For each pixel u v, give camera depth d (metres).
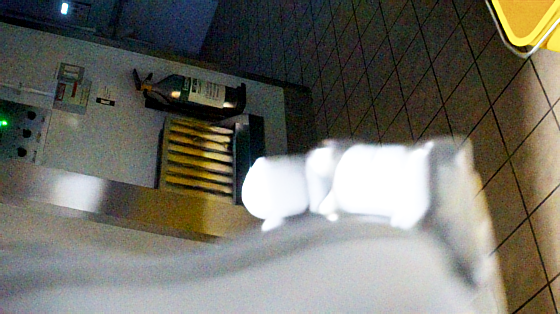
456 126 2.233
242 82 3.553
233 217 2.541
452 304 0.089
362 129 2.946
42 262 0.075
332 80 3.405
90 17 6.913
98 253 0.080
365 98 2.982
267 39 4.753
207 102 3.140
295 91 3.635
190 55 7.303
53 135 2.910
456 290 0.090
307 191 0.145
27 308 0.069
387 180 0.135
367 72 3.016
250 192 0.146
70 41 3.309
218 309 0.076
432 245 0.091
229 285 0.078
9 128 2.752
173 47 7.260
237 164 2.918
